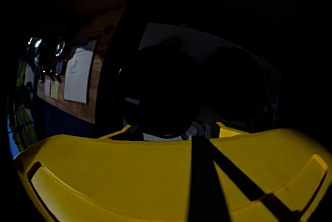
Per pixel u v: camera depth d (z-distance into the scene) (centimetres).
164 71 12.6
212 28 41.3
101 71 32.9
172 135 23.4
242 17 24.6
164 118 13.7
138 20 42.6
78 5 12.4
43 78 31.1
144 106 13.4
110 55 36.3
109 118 129.0
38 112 129.8
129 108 13.5
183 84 12.9
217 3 22.3
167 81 12.8
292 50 22.1
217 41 35.6
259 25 23.6
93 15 25.9
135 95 13.2
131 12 34.3
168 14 36.5
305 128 39.0
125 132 8.1
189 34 35.3
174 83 12.9
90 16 25.8
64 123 132.9
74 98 34.1
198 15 33.6
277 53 33.6
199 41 35.9
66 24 16.5
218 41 35.6
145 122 13.8
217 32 43.5
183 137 41.8
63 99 34.2
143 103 13.3
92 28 28.0
